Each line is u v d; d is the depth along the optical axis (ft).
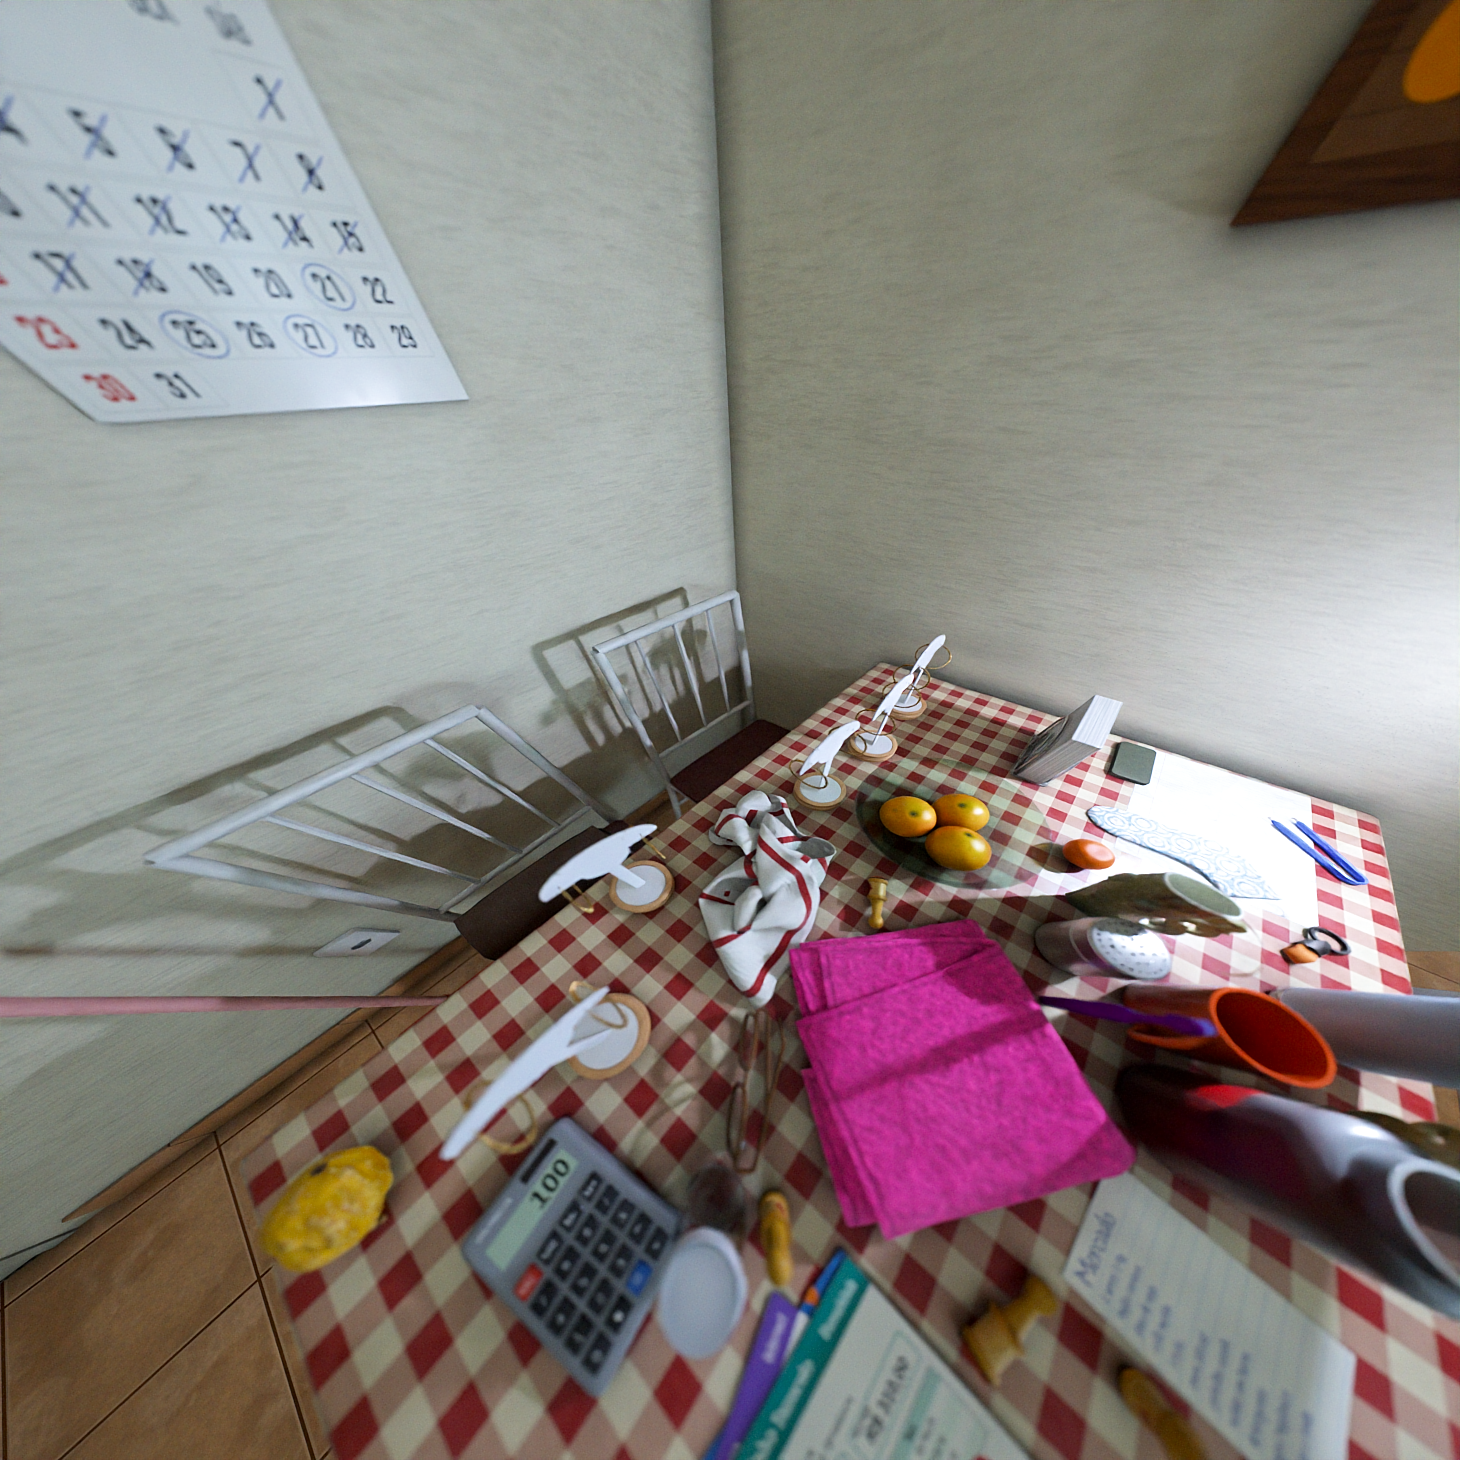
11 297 0.787
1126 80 0.950
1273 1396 0.790
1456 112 0.781
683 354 1.757
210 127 0.817
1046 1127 0.997
